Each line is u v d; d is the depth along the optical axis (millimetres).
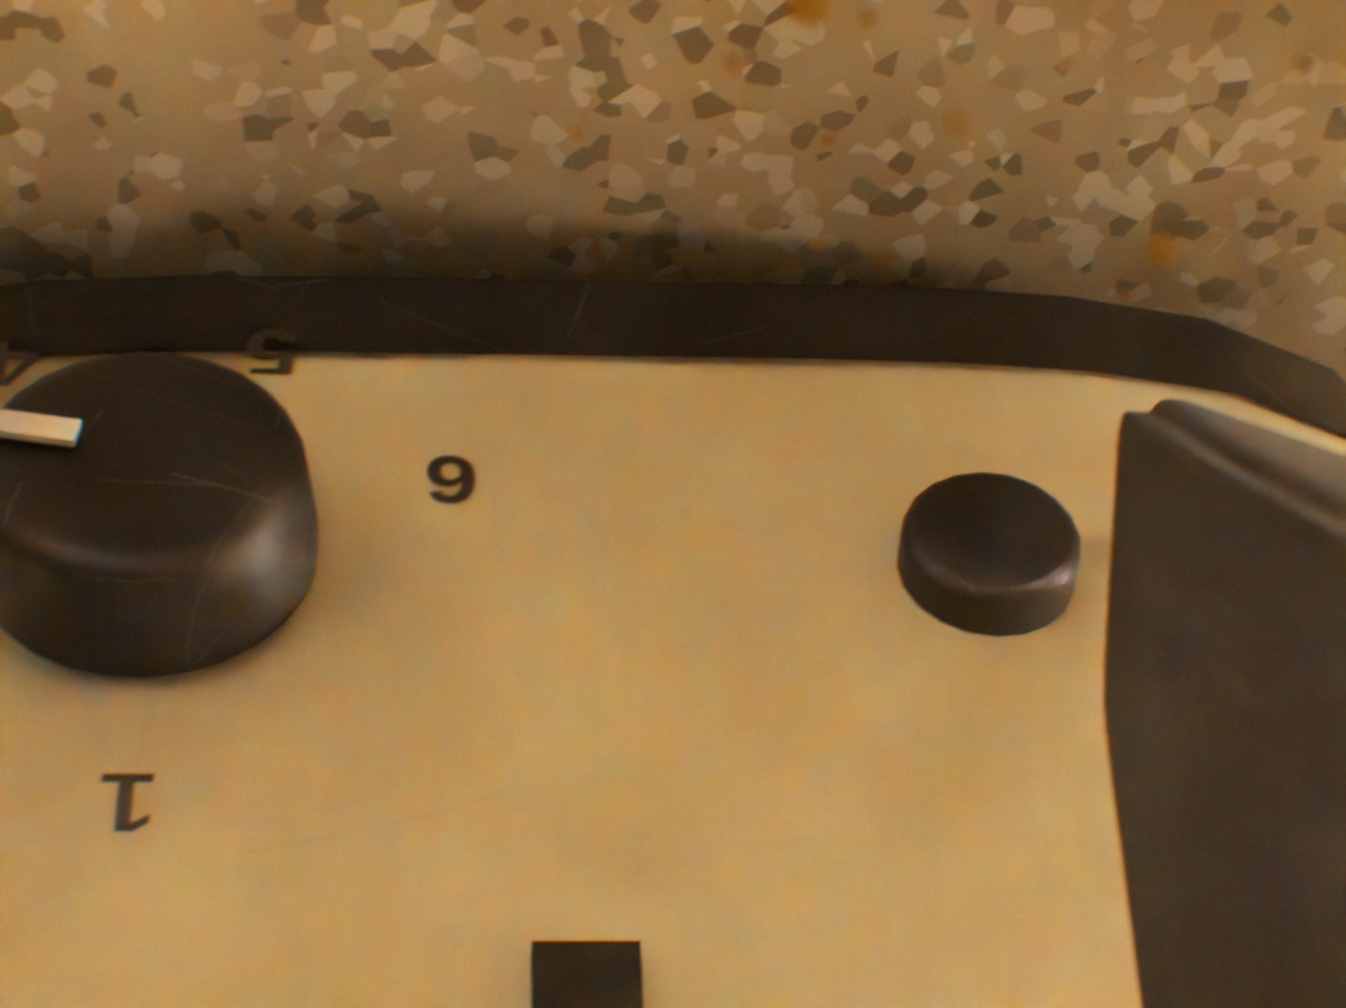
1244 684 101
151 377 230
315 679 226
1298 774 96
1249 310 272
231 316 250
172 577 218
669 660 229
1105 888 219
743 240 264
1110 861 220
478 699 226
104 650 221
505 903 214
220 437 226
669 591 234
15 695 224
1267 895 99
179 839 216
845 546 238
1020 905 217
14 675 226
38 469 223
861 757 224
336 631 229
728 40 249
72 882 214
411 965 210
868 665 230
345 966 210
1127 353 256
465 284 255
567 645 229
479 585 233
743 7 247
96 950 210
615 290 256
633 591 233
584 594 233
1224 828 103
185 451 225
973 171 260
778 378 249
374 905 213
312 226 261
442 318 252
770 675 229
